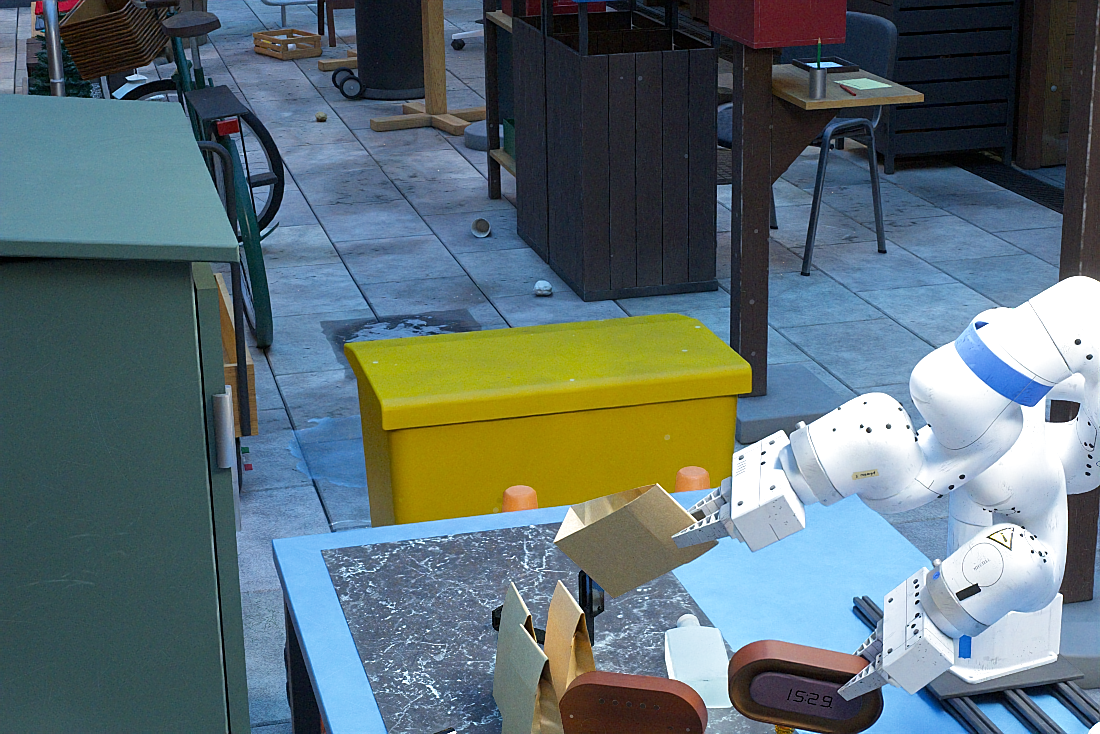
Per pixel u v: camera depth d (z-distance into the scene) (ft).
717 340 13.208
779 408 16.677
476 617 7.995
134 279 4.834
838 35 15.717
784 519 5.882
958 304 20.368
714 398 12.717
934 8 27.684
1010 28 26.156
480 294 21.085
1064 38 26.013
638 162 20.389
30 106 6.386
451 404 12.240
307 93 33.126
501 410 12.335
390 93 32.310
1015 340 5.763
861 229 23.483
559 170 21.216
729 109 22.517
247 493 15.671
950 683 7.198
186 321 4.898
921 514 14.981
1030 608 6.280
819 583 8.264
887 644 6.309
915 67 25.953
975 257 22.147
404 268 22.168
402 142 29.013
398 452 12.320
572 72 20.281
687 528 6.119
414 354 13.039
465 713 7.215
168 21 19.475
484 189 25.920
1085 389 5.920
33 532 4.963
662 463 12.784
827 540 8.698
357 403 17.726
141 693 5.168
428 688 7.410
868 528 8.819
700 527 6.068
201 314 4.912
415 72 32.348
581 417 12.525
